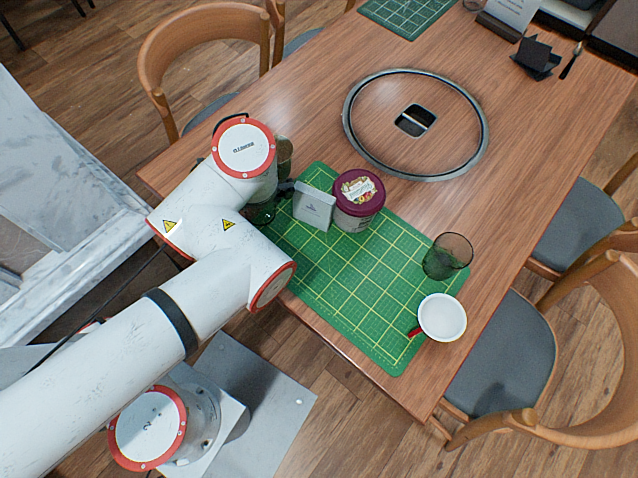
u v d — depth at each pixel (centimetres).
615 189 128.4
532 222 89.9
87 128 188.6
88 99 197.0
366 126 101.0
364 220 79.8
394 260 83.7
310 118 101.3
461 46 116.7
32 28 219.1
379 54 113.5
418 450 132.4
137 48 215.3
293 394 137.6
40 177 69.6
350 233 86.2
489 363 102.2
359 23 119.5
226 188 46.5
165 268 124.0
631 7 200.3
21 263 82.3
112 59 210.6
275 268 42.4
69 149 70.8
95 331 34.3
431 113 104.1
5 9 225.4
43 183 70.9
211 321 38.7
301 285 80.2
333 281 80.9
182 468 72.5
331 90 106.1
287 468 128.4
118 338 33.4
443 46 116.4
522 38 109.1
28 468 27.6
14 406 28.3
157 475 125.9
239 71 210.6
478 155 98.0
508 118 104.3
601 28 215.1
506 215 90.4
